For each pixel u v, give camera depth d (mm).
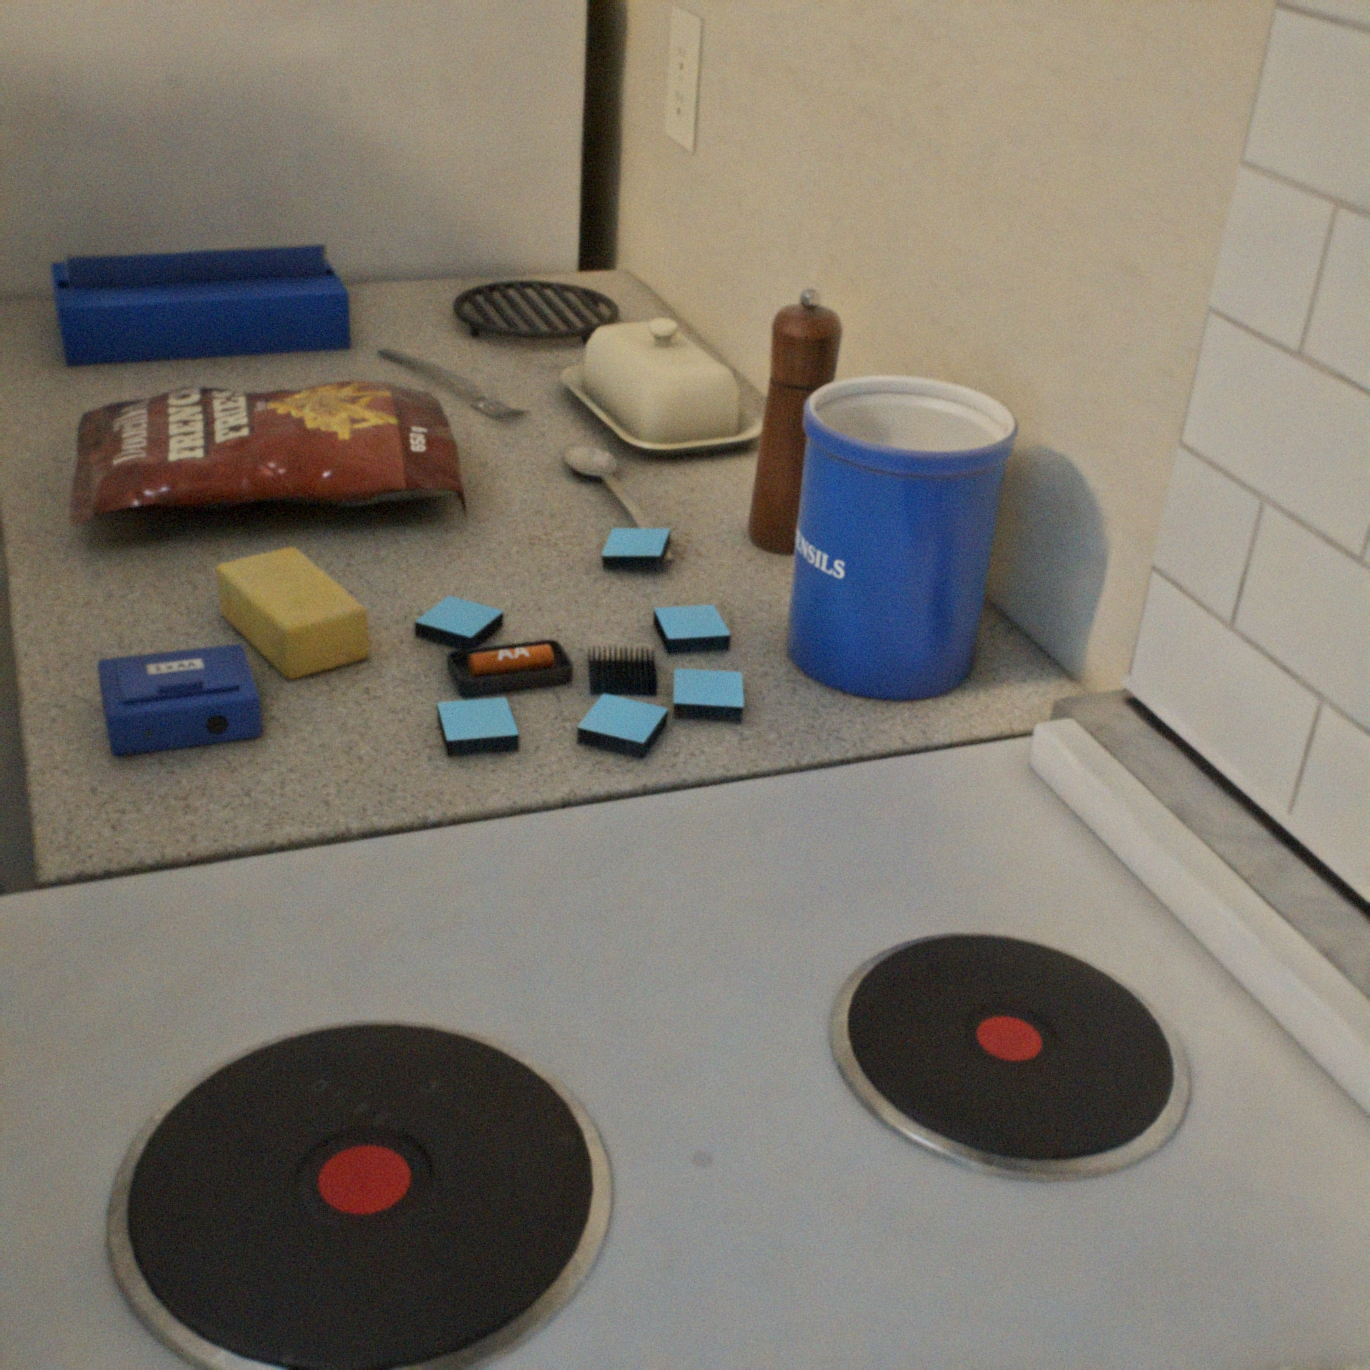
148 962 799
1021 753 1003
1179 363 958
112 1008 771
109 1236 656
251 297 1476
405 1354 613
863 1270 668
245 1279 637
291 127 1609
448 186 1687
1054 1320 653
